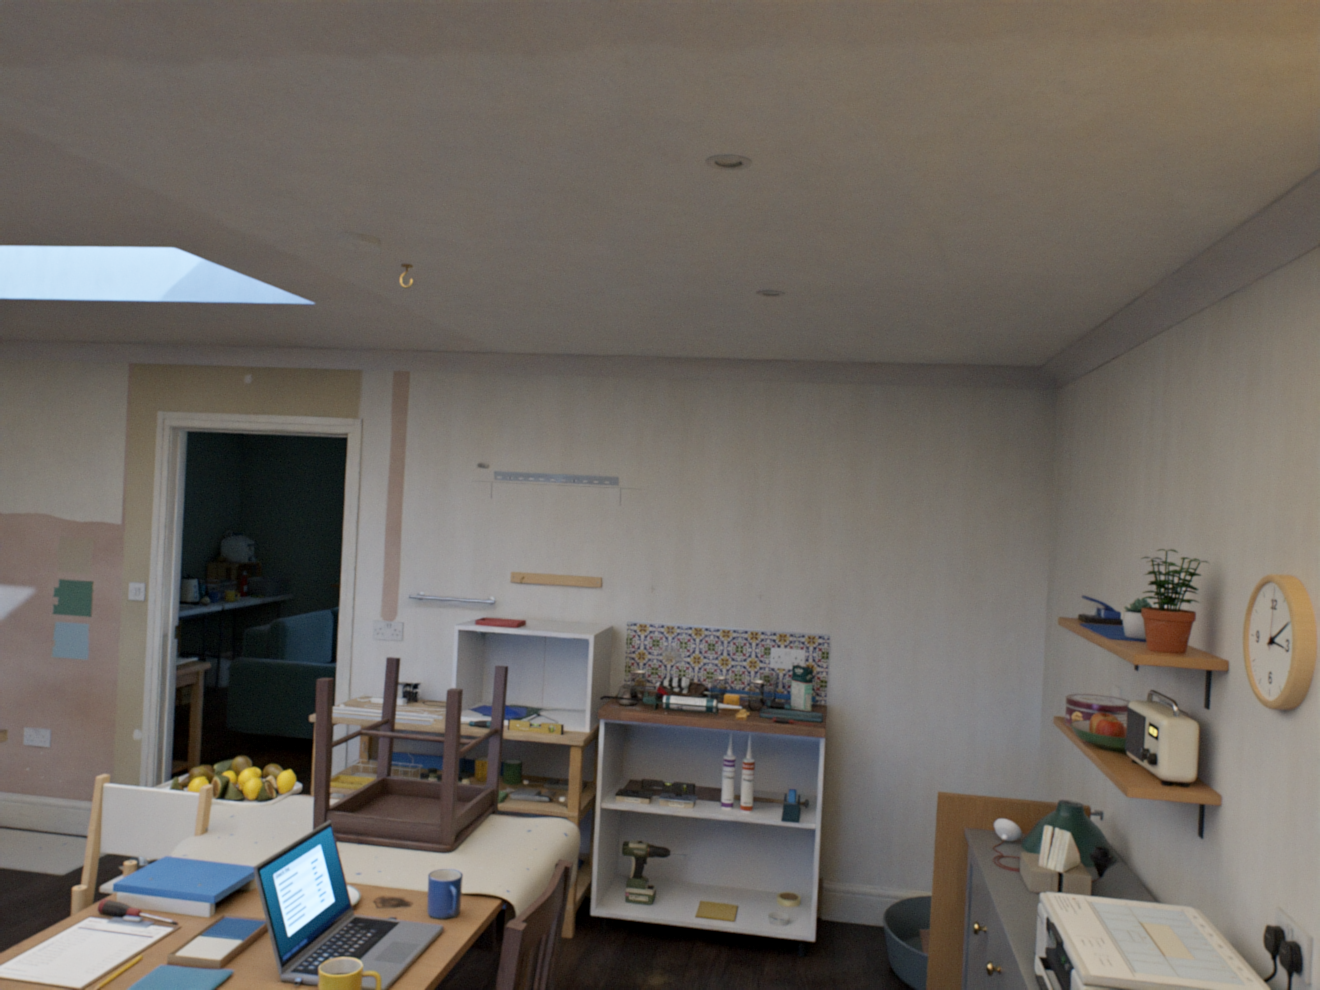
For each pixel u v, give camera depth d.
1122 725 2.753
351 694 4.947
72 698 5.193
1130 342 3.277
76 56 1.603
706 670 4.658
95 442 5.179
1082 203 2.096
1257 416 2.266
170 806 3.047
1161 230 2.260
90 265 3.847
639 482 4.722
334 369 4.971
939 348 4.017
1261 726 2.164
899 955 3.955
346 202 2.356
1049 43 1.399
